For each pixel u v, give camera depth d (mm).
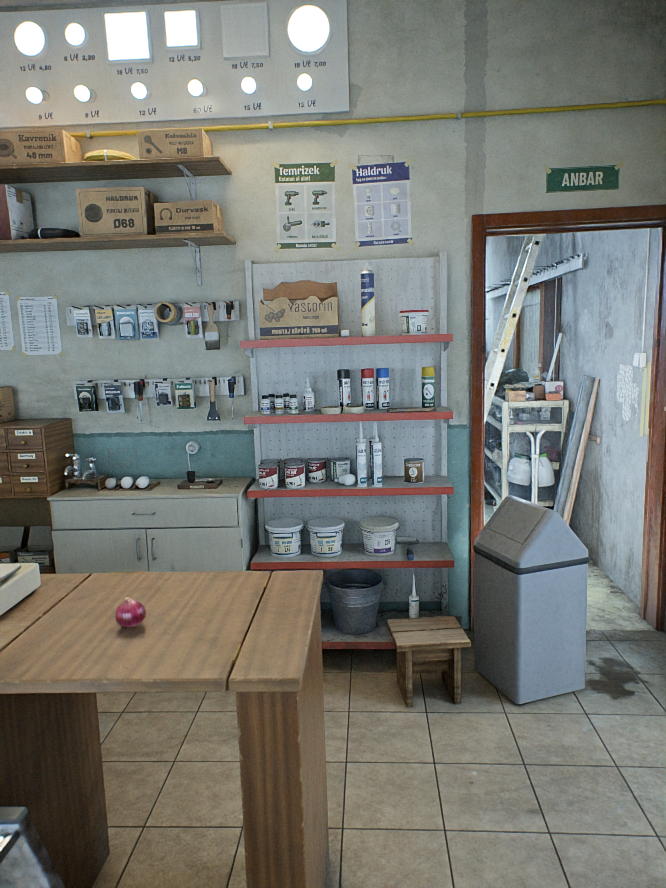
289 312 3030
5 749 1511
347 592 3143
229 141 3187
